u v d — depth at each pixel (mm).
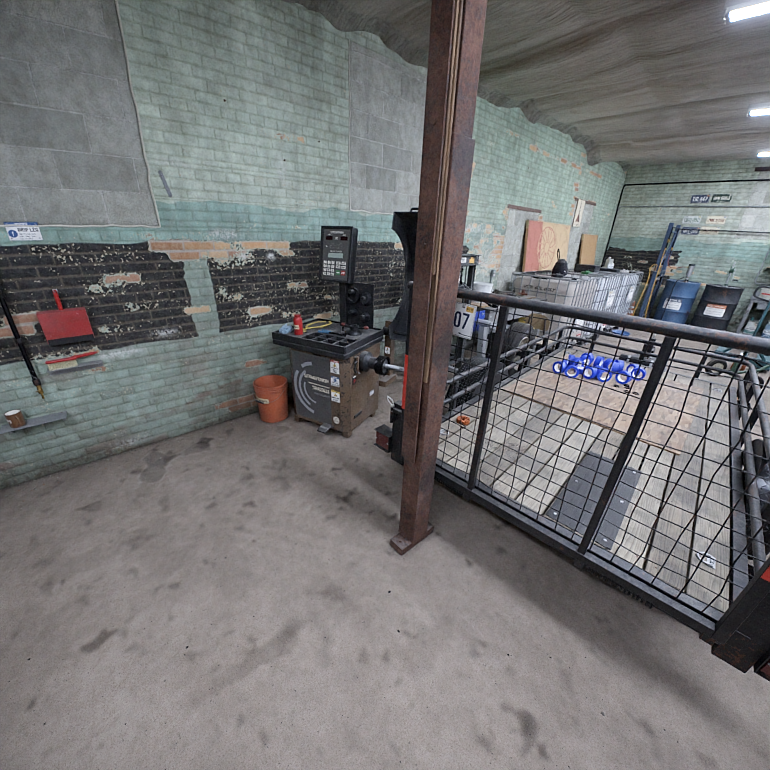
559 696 1270
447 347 1430
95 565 1710
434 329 1338
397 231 2718
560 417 2464
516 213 4960
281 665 1345
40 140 1768
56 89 1737
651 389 1034
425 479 1699
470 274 3887
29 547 1782
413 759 1100
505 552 1883
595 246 7179
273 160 2588
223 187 2433
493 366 1407
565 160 5352
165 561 1755
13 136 1697
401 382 4023
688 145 4783
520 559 1843
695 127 4486
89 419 2377
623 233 7523
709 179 6226
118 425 2514
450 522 2075
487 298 1334
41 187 1837
